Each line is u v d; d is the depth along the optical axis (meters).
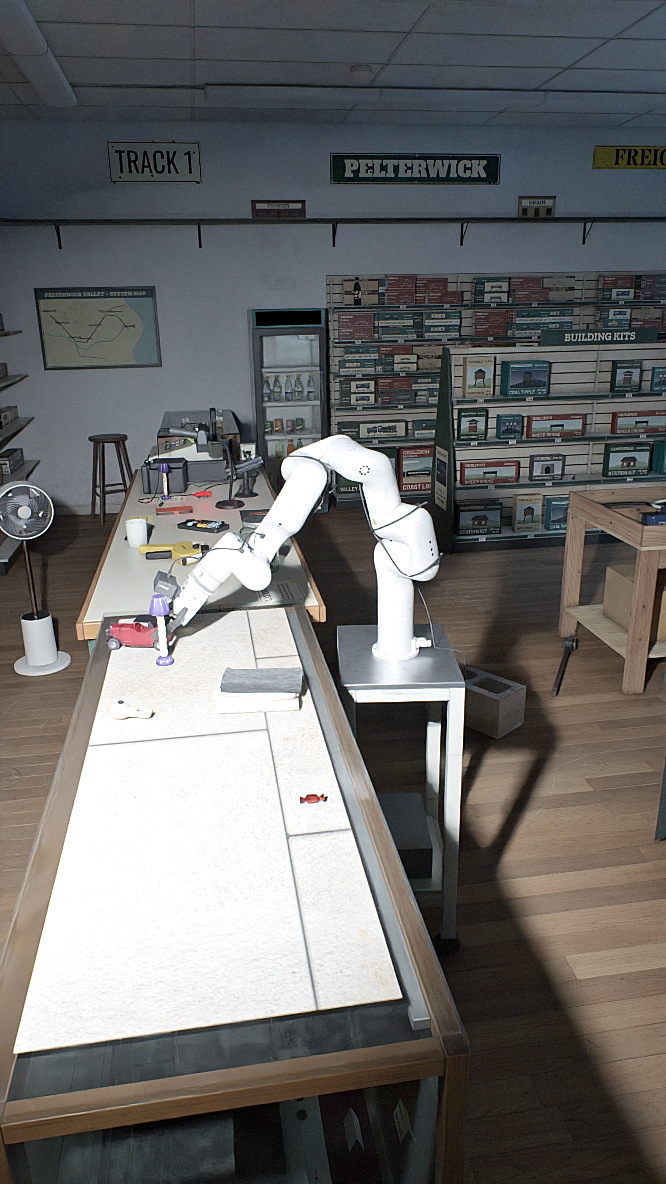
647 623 3.656
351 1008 1.736
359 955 1.013
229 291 6.987
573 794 3.002
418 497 7.466
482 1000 2.117
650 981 2.165
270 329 6.565
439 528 6.189
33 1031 0.915
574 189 7.158
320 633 4.553
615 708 3.636
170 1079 0.870
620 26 4.522
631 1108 1.824
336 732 1.581
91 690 1.779
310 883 1.143
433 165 6.912
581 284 7.423
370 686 1.979
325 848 1.217
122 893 1.131
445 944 2.248
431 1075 0.895
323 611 2.315
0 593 5.324
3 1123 0.826
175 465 3.756
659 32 4.635
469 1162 1.715
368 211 6.954
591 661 4.122
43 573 5.723
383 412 7.520
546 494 6.211
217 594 2.426
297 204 6.829
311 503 1.876
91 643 2.267
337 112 6.344
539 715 3.588
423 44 4.759
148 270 6.834
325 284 7.091
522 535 6.000
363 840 1.269
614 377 5.815
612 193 7.220
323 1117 1.500
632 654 3.697
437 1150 0.963
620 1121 1.795
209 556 1.895
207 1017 0.929
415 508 1.926
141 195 6.645
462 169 6.958
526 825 2.828
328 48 4.796
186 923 1.073
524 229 7.202
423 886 2.215
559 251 7.311
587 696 3.753
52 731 3.536
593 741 3.365
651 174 7.219
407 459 7.394
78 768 1.473
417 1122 1.802
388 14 4.265
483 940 2.318
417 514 1.927
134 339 6.985
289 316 6.558
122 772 1.431
